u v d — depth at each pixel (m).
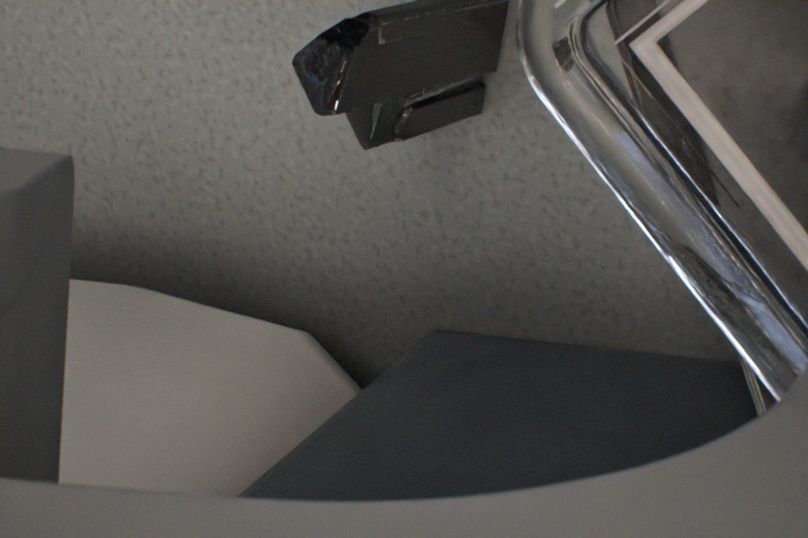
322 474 0.308
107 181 0.397
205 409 0.337
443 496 0.295
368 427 0.317
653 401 0.305
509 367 0.323
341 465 0.309
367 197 0.362
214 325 0.357
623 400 0.307
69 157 0.178
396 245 0.363
